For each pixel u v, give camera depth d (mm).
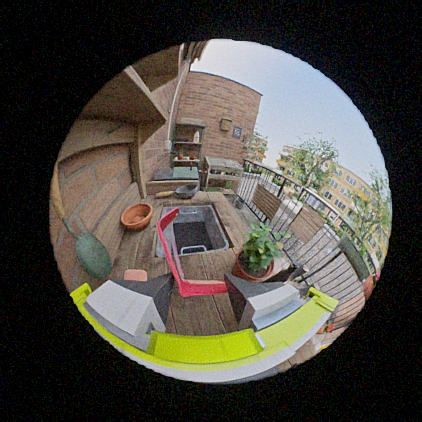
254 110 1350
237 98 1109
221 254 270
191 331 90
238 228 374
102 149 101
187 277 194
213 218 438
